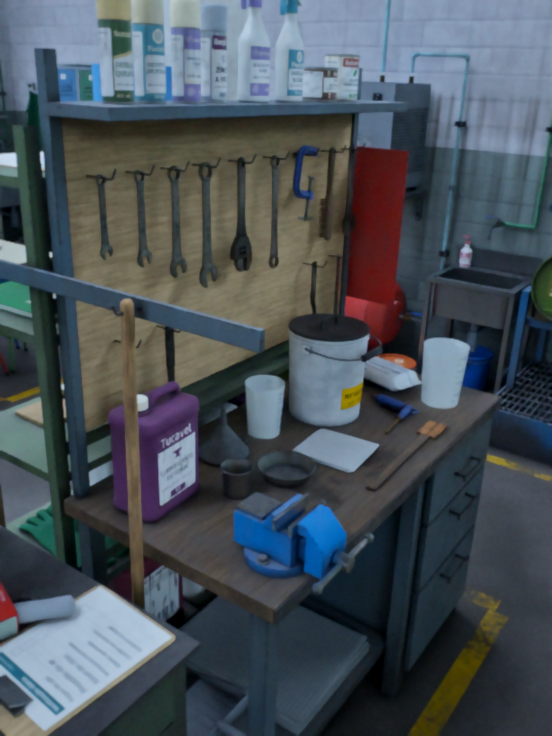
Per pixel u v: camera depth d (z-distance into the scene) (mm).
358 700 2265
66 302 1516
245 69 1673
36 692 1185
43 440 1853
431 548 2143
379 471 1861
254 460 1893
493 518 3242
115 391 1714
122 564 1960
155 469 1564
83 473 1683
